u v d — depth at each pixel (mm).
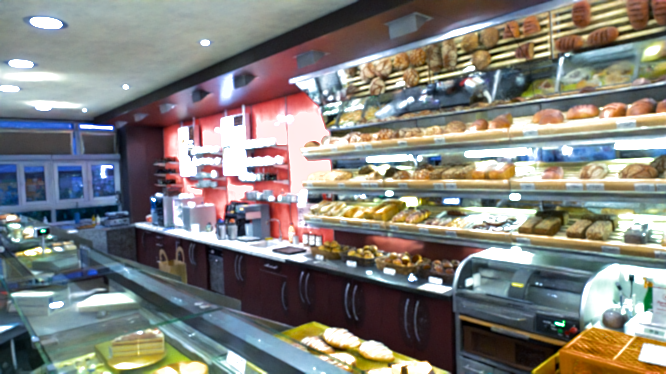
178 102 5780
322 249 4610
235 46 3744
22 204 7631
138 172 8467
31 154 7708
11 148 7511
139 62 4157
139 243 8170
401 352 3440
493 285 3128
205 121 7331
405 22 2789
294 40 3338
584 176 2605
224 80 4498
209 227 6766
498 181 2969
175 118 7440
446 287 3260
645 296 2570
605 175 2609
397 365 1280
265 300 4943
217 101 5817
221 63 4223
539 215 3020
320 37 3131
